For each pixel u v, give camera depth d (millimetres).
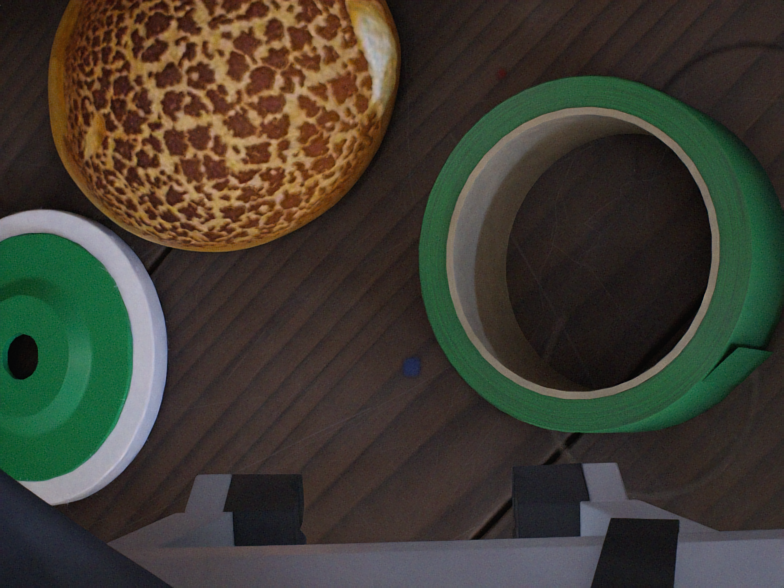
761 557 196
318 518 571
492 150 508
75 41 539
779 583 190
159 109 521
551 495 241
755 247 474
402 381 559
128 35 524
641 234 525
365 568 197
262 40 515
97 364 599
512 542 204
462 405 550
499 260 540
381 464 561
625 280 527
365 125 535
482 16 551
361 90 528
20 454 612
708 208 479
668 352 520
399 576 195
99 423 598
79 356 599
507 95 546
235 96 516
